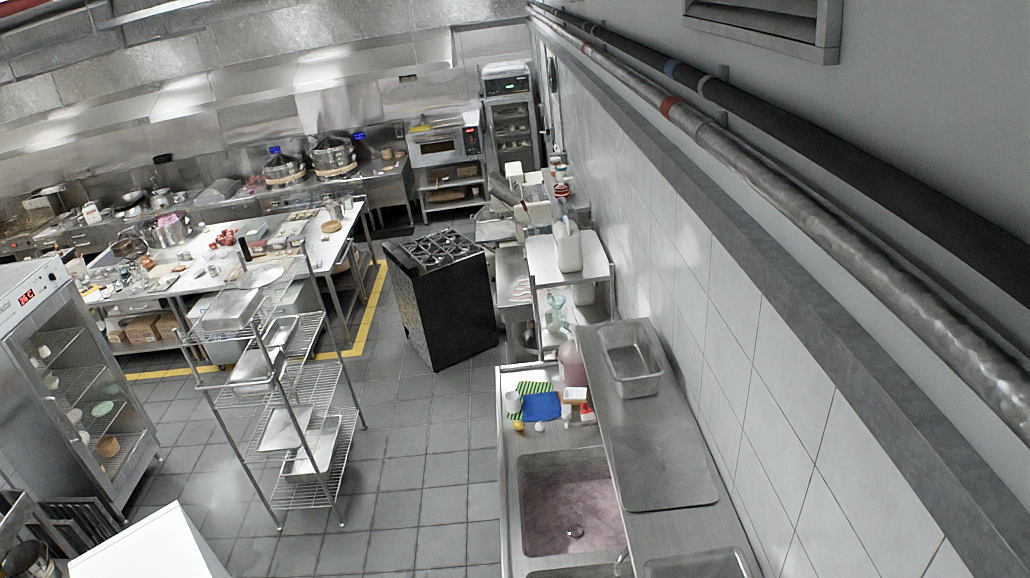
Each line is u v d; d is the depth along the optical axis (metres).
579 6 2.872
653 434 1.665
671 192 1.693
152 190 7.531
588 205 3.535
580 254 2.938
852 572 0.831
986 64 0.470
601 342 1.946
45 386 2.894
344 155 6.834
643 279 2.260
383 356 4.877
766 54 0.945
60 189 6.999
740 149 1.005
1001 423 0.506
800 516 1.024
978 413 0.541
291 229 5.606
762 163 0.926
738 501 1.385
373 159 7.478
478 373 4.515
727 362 1.377
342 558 3.136
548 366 3.116
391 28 6.227
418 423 4.086
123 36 3.126
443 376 4.535
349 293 5.957
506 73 6.472
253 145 7.338
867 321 0.753
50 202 7.287
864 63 0.672
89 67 6.183
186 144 7.348
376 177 6.805
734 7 1.021
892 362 0.692
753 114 0.918
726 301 1.336
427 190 7.773
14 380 2.773
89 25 3.070
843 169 0.673
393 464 3.757
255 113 7.200
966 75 0.500
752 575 1.209
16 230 7.092
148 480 3.820
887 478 0.727
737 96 0.989
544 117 6.395
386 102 7.225
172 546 2.309
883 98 0.647
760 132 1.024
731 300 1.301
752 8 0.952
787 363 1.035
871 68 0.660
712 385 1.518
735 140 1.047
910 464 0.603
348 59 6.323
